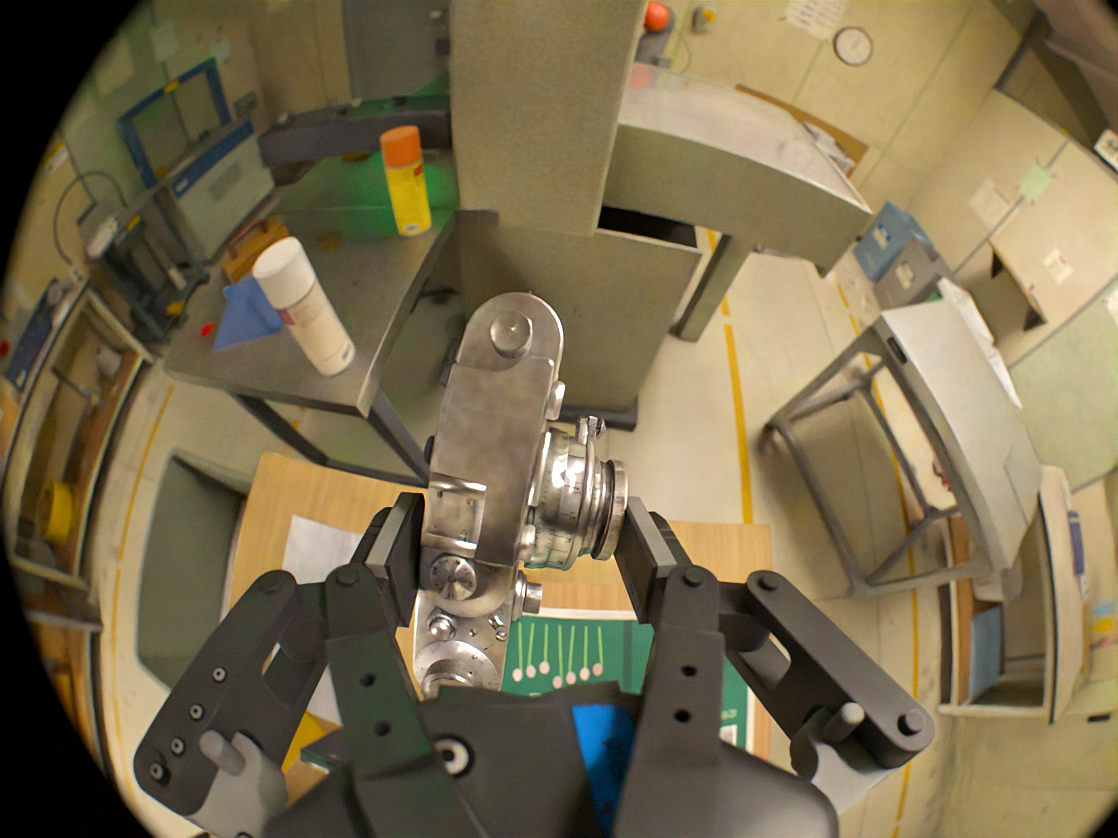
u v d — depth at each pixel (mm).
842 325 2136
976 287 1782
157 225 888
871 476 1631
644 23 1130
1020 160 1152
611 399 1338
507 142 514
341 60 1407
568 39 358
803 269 2330
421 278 560
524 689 295
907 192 2278
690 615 69
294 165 1853
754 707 333
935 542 1532
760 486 1478
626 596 376
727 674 337
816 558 1373
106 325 689
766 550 443
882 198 2410
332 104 1686
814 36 1396
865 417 1806
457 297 1607
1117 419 726
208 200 1103
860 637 1229
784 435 1508
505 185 593
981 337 1581
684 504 1379
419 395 1352
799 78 1708
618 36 355
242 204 1430
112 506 601
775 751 958
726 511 1398
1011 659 1042
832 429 1708
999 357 1558
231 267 427
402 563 78
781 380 1775
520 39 352
